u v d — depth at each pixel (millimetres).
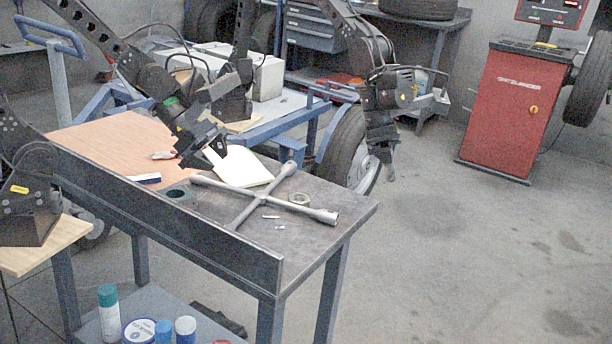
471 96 3995
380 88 889
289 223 970
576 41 3442
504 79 3012
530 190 3092
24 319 1684
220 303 1861
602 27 3161
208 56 2369
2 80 3507
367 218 1060
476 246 2426
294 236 930
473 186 3052
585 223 2772
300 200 1045
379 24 4220
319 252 892
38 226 786
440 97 890
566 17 2984
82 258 2011
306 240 922
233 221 917
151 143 1237
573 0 2932
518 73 2955
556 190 3135
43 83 3783
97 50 4096
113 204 952
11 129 730
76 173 991
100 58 4148
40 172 765
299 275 826
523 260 2359
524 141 3078
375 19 4224
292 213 1006
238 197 1041
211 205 999
